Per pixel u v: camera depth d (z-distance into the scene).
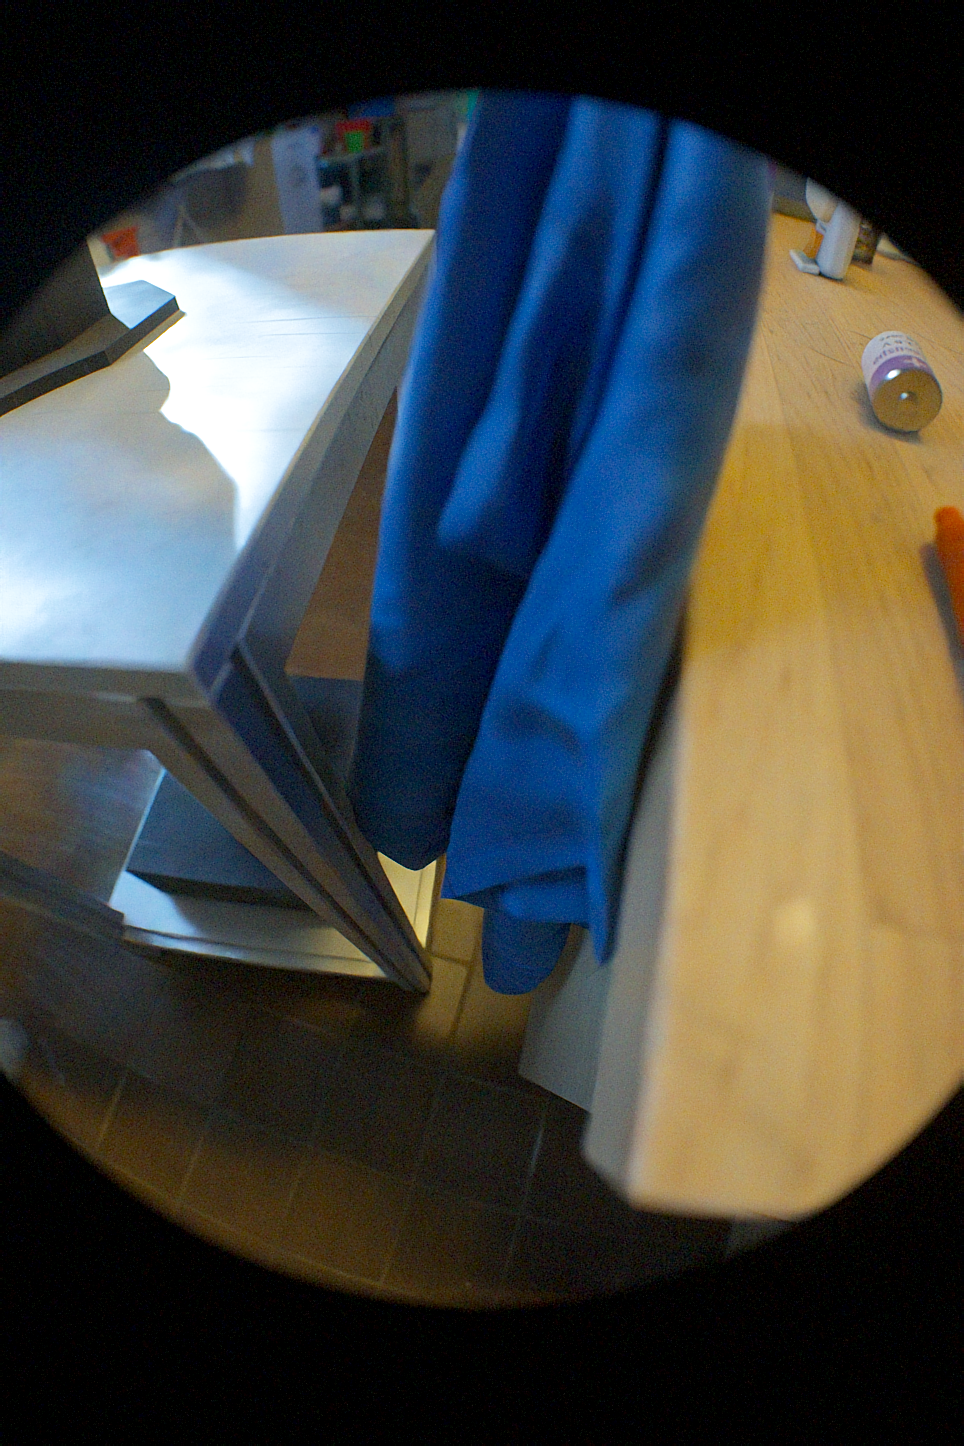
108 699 0.147
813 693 0.110
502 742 0.172
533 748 0.167
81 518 0.170
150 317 0.272
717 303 0.081
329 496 0.233
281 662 0.191
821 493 0.154
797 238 0.406
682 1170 0.064
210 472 0.184
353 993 0.789
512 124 0.077
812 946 0.081
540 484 0.127
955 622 0.124
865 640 0.119
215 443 0.196
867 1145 0.063
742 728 0.105
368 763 0.245
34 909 0.565
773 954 0.080
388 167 3.240
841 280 0.322
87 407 0.221
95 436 0.203
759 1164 0.063
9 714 0.165
